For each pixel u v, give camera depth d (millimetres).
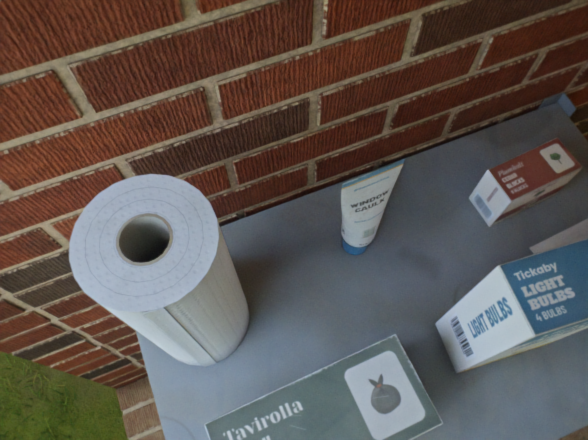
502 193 655
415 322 665
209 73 456
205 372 642
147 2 369
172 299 396
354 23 471
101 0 353
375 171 526
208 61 443
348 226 614
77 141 466
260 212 734
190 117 498
